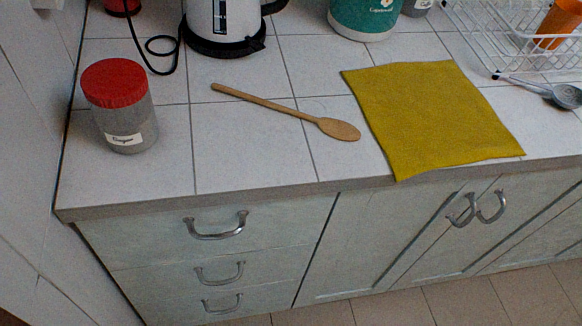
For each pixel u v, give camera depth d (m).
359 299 1.443
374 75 0.811
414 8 0.947
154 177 0.604
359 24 0.844
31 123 0.519
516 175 0.798
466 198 0.843
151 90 0.714
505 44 0.950
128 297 0.916
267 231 0.776
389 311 1.430
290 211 0.726
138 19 0.834
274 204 0.692
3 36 0.466
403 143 0.705
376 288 1.306
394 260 1.123
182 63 0.768
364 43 0.884
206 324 1.327
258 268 0.933
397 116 0.746
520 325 1.459
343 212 0.776
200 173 0.618
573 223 1.180
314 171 0.648
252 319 1.355
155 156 0.627
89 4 0.844
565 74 0.904
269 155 0.657
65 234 0.601
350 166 0.664
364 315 1.410
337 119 0.717
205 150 0.647
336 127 0.699
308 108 0.735
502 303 1.502
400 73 0.826
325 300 1.301
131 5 0.816
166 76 0.740
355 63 0.834
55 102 0.611
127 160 0.616
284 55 0.821
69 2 0.730
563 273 1.613
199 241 0.752
